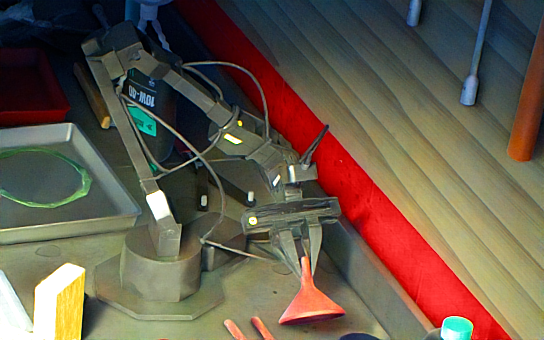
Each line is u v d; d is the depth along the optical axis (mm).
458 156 2139
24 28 3289
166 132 2739
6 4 3438
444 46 2149
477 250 2112
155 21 3039
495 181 2048
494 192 2054
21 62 3171
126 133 2295
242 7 2886
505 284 2048
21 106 3007
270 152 2352
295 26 2651
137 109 2740
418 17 2198
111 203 2696
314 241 2305
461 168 2134
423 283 2312
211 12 3099
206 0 3121
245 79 2950
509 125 2001
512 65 1980
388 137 2344
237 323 2399
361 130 2434
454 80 2130
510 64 1985
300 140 2717
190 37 3178
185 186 2779
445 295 2248
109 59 2194
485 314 2139
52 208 2664
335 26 2493
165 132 2738
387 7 2307
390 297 2380
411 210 2293
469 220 2126
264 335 2358
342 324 2420
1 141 2840
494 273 2073
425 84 2213
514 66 1976
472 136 2097
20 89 3075
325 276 2543
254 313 2428
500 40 2003
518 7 1953
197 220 2561
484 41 2042
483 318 2146
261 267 2552
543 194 1937
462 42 2099
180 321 2391
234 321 2403
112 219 2589
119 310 2405
